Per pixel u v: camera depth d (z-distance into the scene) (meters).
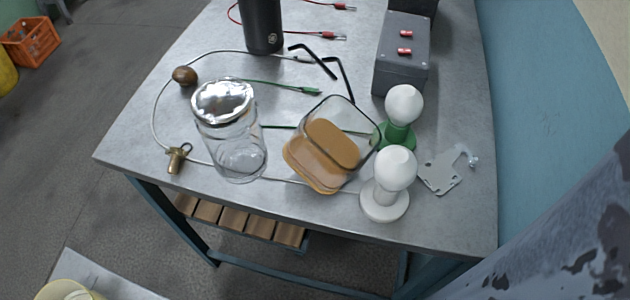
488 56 0.762
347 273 1.214
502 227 0.506
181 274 1.211
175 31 2.179
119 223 1.336
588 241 0.148
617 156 0.139
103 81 1.907
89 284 0.385
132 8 2.449
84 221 1.335
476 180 0.535
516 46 0.576
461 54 0.734
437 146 0.579
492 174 0.540
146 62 1.989
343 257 1.253
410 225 0.493
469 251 0.462
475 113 0.624
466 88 0.666
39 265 1.187
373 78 0.618
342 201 0.521
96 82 1.906
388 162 0.417
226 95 0.432
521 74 0.539
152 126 0.617
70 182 1.461
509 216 0.489
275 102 0.648
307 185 0.540
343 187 0.536
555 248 0.181
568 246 0.167
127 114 0.643
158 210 0.802
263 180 0.547
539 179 0.413
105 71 1.966
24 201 1.385
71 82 1.928
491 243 0.467
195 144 0.593
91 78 1.935
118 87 1.862
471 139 0.586
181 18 2.279
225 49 0.748
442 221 0.494
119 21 2.340
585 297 0.151
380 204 0.494
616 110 0.256
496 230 0.479
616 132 0.252
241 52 0.745
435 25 0.804
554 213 0.199
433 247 0.470
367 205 0.501
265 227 0.853
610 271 0.130
